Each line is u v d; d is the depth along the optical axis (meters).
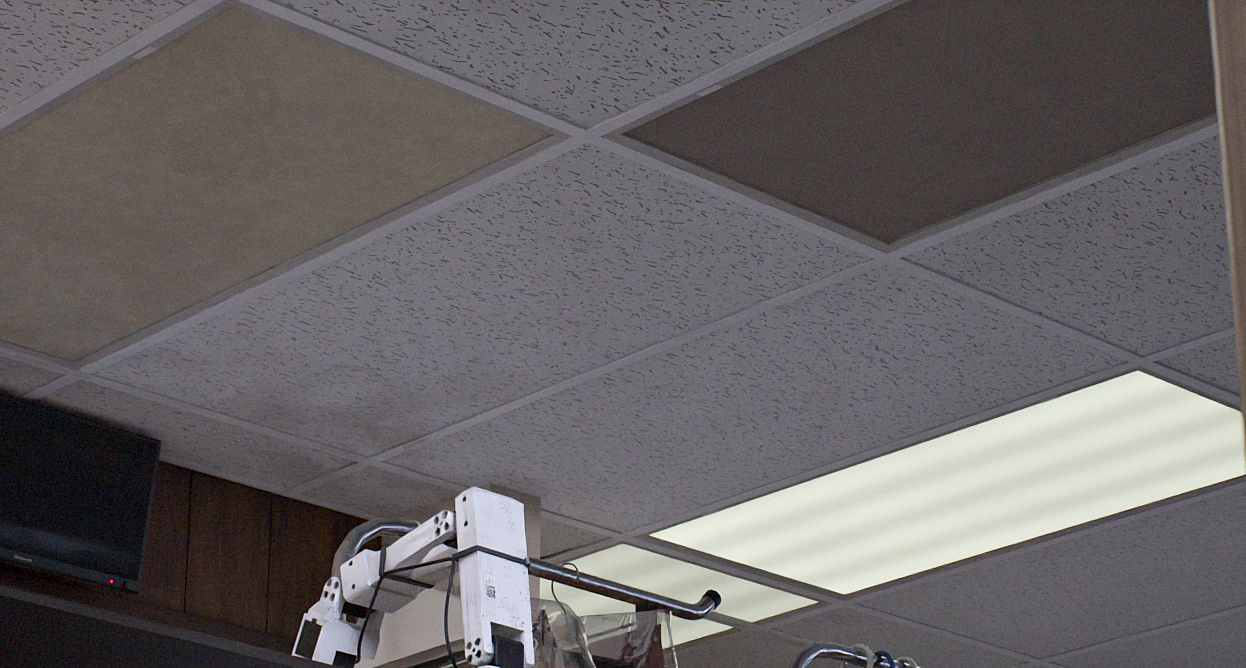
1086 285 4.799
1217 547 5.971
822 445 5.442
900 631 6.486
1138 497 5.715
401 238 4.630
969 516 5.811
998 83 4.174
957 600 6.286
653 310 4.885
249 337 4.985
